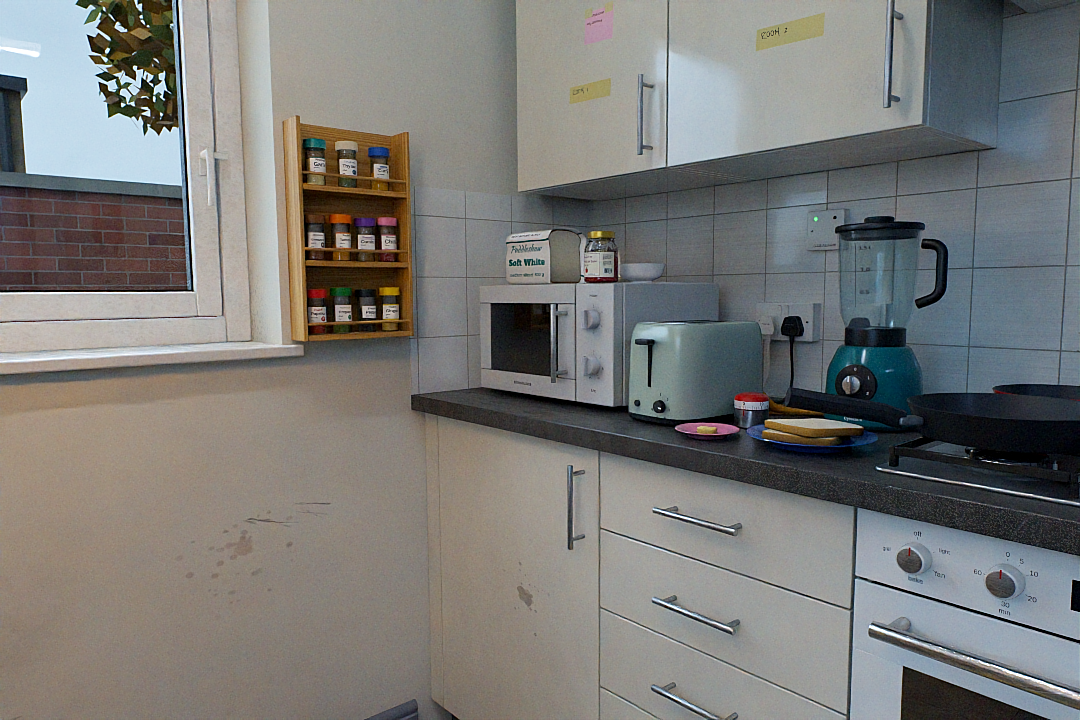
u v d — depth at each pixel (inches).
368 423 70.59
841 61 50.29
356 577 70.92
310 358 66.43
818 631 43.25
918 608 38.81
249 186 67.84
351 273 68.18
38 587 54.30
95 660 57.04
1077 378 51.83
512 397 70.82
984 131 53.01
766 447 47.47
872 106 48.93
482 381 74.06
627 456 51.74
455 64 73.98
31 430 53.35
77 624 56.09
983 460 37.35
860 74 49.38
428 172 72.86
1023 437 36.17
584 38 68.27
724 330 55.56
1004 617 35.75
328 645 69.54
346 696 71.13
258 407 63.74
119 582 57.74
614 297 59.88
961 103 50.15
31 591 54.04
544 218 82.45
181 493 60.21
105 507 56.75
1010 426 36.19
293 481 66.22
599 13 66.62
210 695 62.84
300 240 62.17
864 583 40.94
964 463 38.02
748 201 70.64
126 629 58.29
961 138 51.11
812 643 43.60
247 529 63.87
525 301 68.13
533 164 74.85
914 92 46.89
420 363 73.49
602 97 67.09
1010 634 35.60
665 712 52.74
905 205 59.78
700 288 66.86
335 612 69.76
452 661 73.74
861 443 45.29
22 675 54.05
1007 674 33.68
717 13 57.38
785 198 67.71
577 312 63.02
